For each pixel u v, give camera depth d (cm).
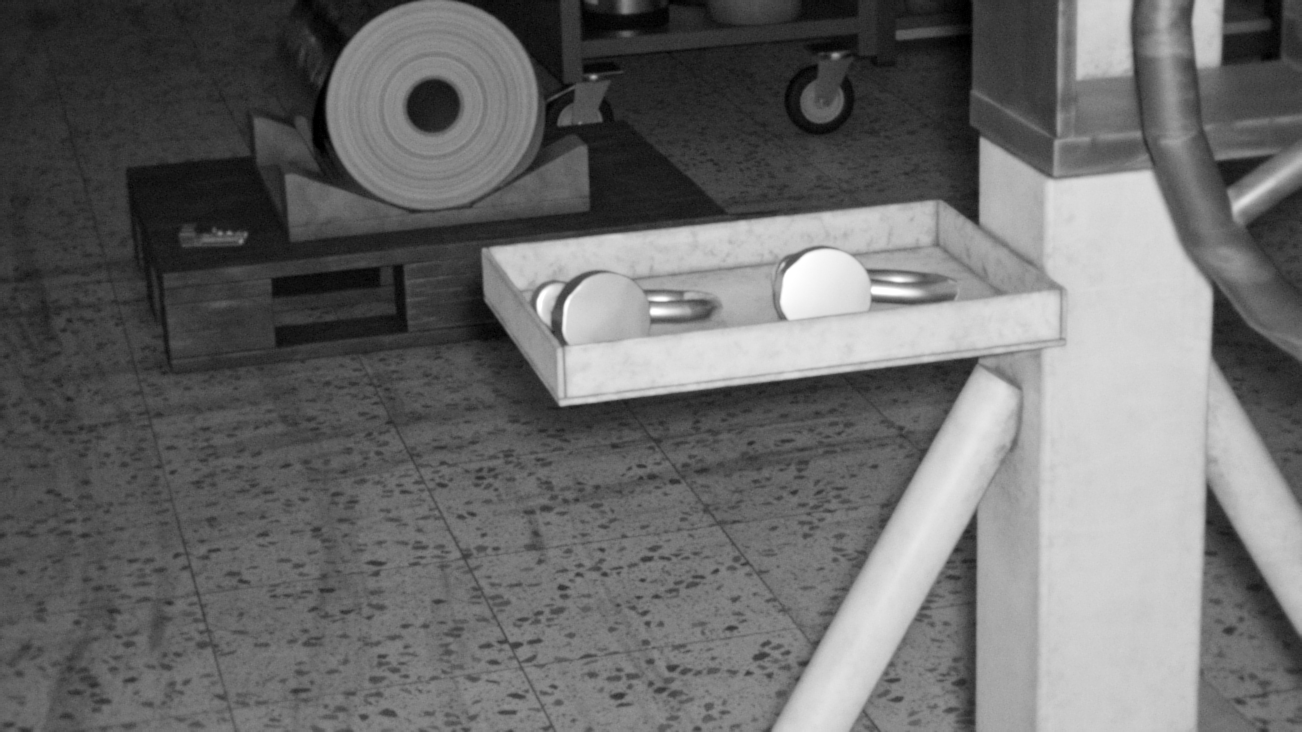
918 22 544.7
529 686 278.4
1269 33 463.9
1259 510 126.6
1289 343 104.2
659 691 276.3
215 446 347.2
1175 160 100.4
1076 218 116.7
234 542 317.0
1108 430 120.3
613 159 419.1
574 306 112.2
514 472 335.3
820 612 293.3
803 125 485.2
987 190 122.6
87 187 469.0
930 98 510.4
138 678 283.1
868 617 123.2
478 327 383.4
